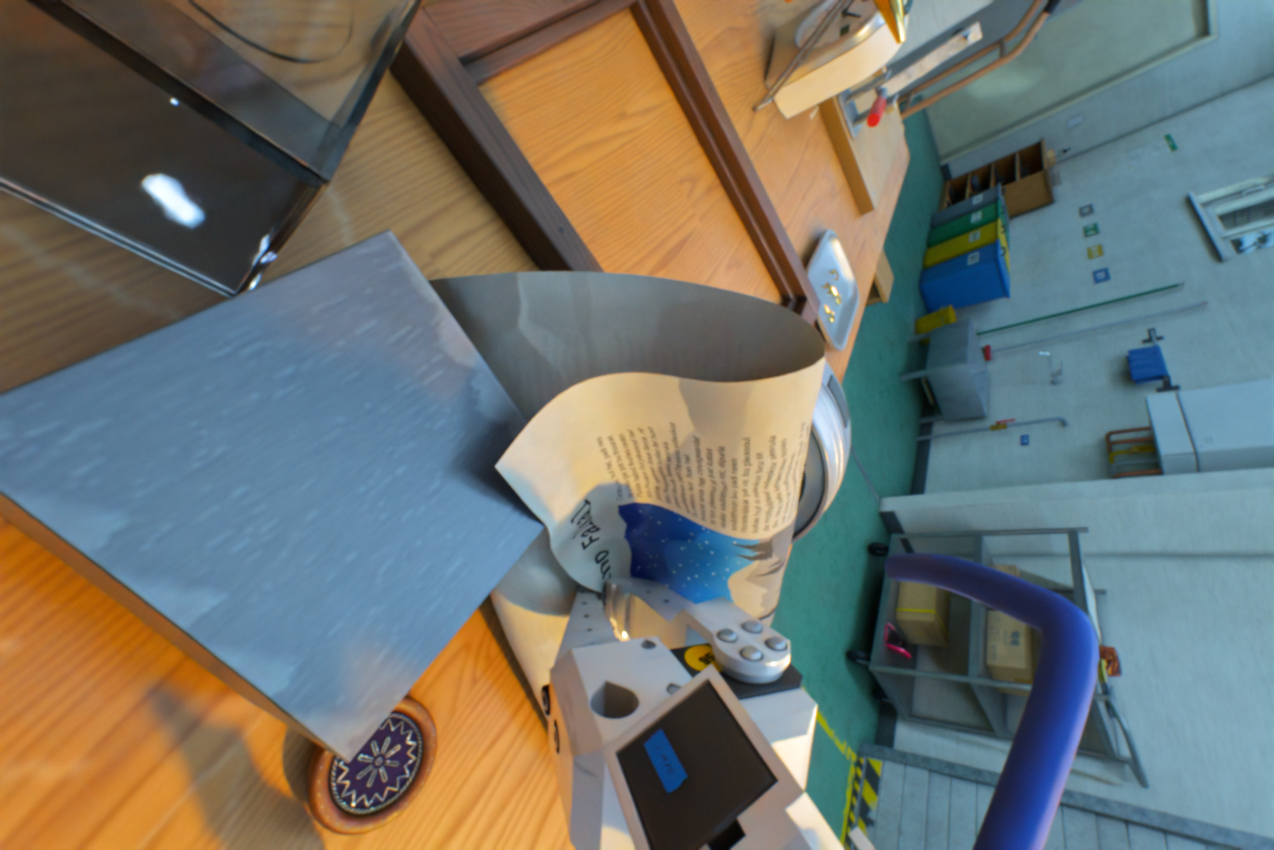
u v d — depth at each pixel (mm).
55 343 140
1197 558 2358
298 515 102
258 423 100
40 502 79
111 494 85
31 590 131
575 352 173
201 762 148
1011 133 5661
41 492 79
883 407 3324
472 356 135
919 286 4479
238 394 98
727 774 98
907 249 4400
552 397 180
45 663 131
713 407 133
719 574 189
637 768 109
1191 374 3022
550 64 292
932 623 2422
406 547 116
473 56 239
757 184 421
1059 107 5382
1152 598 2336
